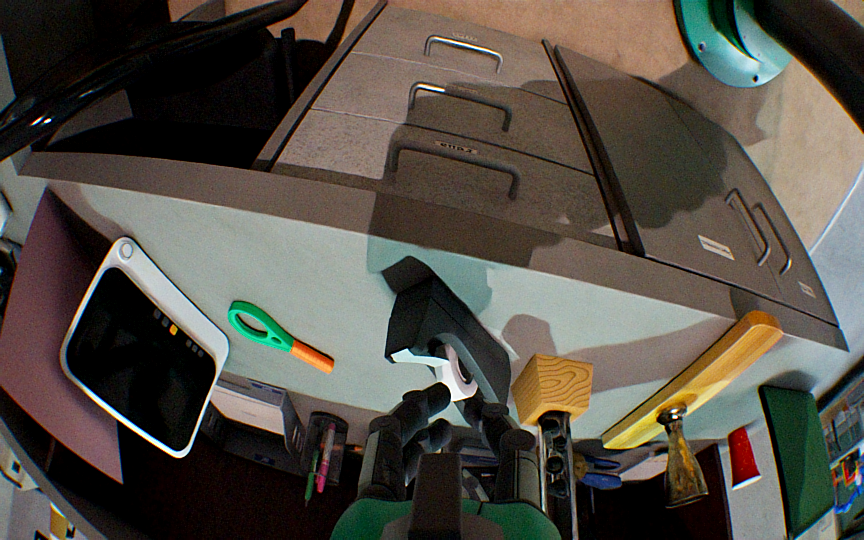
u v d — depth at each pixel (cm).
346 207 29.0
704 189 47.9
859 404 296.6
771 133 80.2
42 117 12.3
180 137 50.6
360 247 28.7
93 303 24.7
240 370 50.6
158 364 32.1
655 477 81.2
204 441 72.1
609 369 39.7
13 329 13.7
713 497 58.6
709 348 35.5
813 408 43.8
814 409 43.7
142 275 31.2
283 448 77.1
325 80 46.1
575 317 32.9
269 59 42.4
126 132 50.2
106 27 68.0
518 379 41.9
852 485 270.4
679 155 52.7
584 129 51.9
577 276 29.6
